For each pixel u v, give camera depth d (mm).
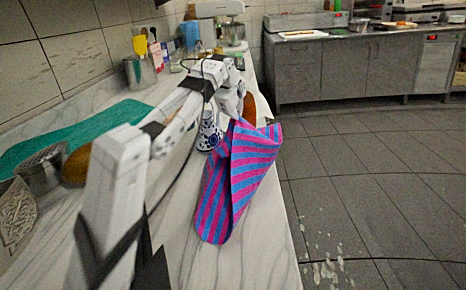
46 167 372
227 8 1134
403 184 1080
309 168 1163
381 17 1840
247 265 254
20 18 479
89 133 519
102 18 710
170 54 1239
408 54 1586
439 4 1670
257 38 2159
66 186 386
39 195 375
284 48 1484
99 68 679
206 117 455
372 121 1548
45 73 516
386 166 1173
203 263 259
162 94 701
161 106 202
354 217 935
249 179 313
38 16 512
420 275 799
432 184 1091
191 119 193
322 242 856
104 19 719
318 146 1318
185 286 246
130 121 541
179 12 1584
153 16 1107
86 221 148
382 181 1090
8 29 458
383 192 1038
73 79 585
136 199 144
